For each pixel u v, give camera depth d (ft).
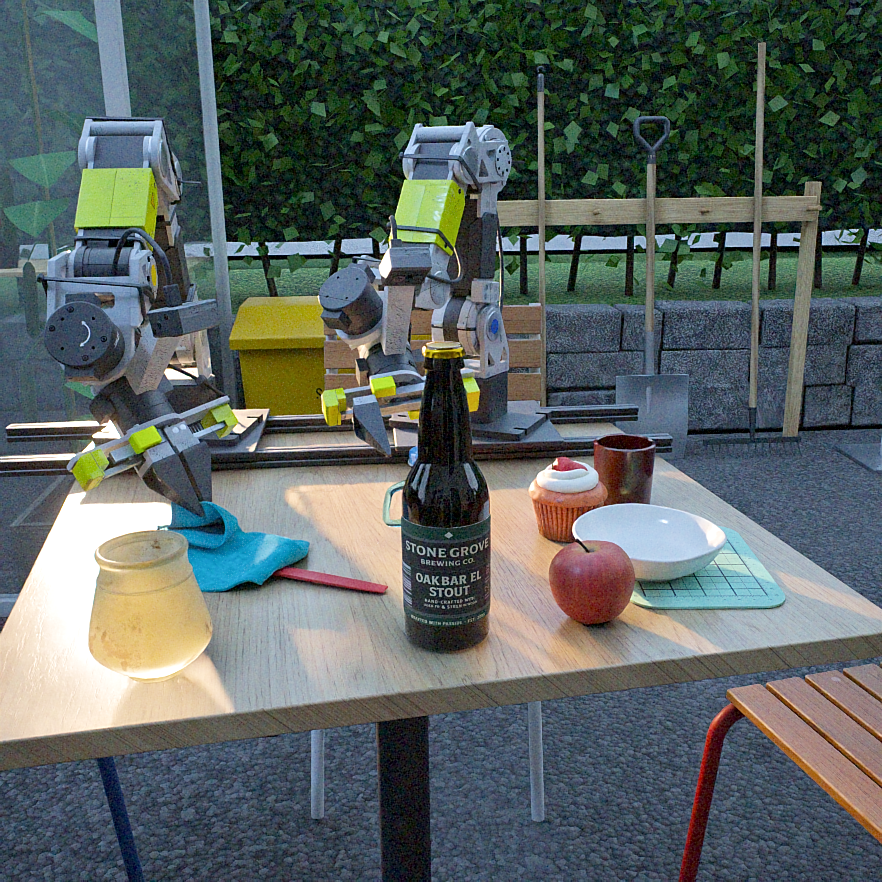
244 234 12.335
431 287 3.460
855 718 3.740
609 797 5.605
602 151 12.894
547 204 11.379
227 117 12.425
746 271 16.563
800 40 12.639
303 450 3.794
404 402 3.257
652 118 11.214
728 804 5.531
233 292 14.728
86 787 5.755
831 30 12.691
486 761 5.954
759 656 2.371
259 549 2.840
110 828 5.397
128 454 2.796
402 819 3.537
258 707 2.133
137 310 2.797
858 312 12.712
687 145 12.571
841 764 3.436
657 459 3.846
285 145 12.452
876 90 12.704
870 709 3.774
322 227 12.875
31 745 2.034
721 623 2.489
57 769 5.930
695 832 4.052
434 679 2.239
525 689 2.254
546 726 6.313
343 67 12.424
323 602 2.637
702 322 12.591
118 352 2.743
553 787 5.700
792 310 12.609
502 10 11.798
